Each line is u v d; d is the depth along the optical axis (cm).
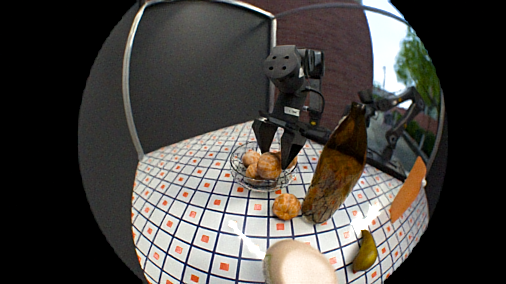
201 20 36.0
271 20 63.9
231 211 25.9
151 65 30.9
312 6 37.0
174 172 36.1
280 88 19.5
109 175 9.4
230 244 17.7
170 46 33.5
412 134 234.5
